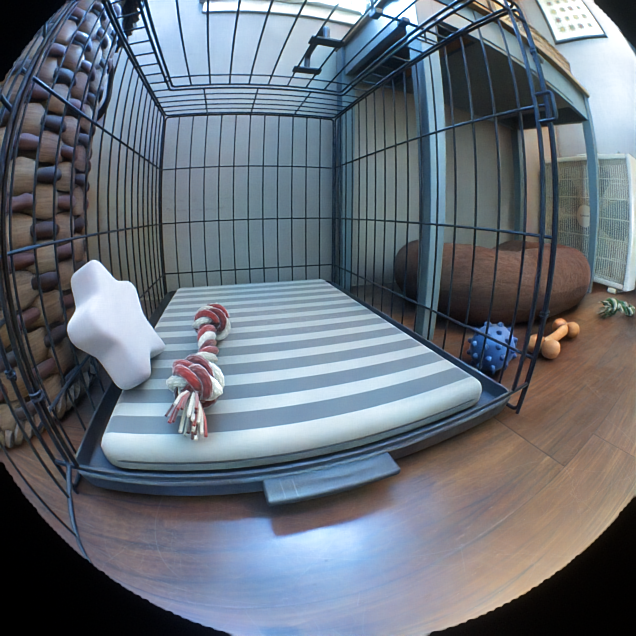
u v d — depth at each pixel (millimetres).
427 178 429
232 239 741
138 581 55
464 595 67
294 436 204
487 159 976
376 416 229
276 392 261
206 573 93
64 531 53
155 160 631
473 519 141
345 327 429
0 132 96
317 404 244
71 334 175
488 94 690
